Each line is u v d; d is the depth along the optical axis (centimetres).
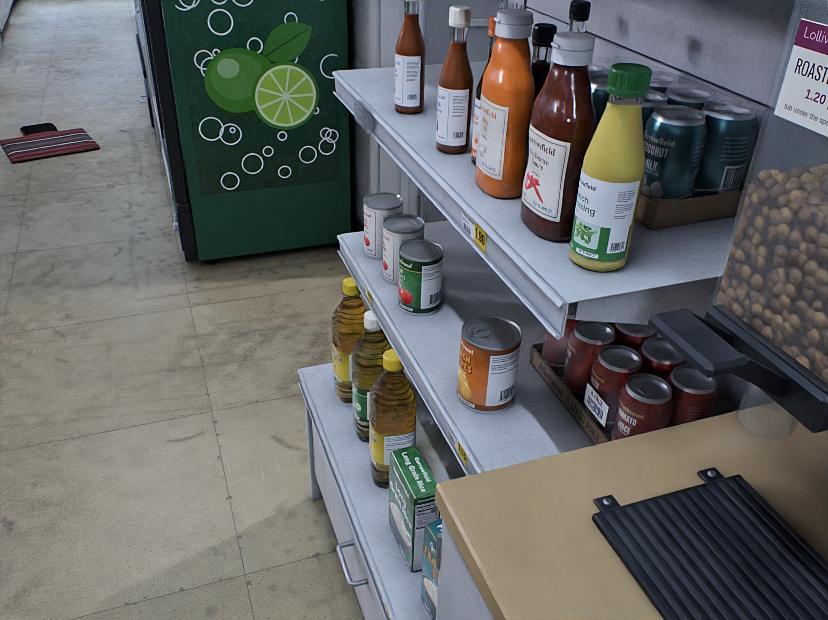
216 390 225.7
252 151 270.5
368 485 139.3
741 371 51.2
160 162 378.8
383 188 271.2
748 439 83.6
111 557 172.9
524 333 125.7
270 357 240.6
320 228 295.6
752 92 92.8
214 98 256.5
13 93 469.0
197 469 197.5
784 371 54.2
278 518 184.2
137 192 346.8
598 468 79.0
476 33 247.9
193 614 161.0
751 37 91.5
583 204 72.9
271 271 287.9
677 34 103.8
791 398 54.0
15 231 310.1
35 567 170.0
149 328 252.7
